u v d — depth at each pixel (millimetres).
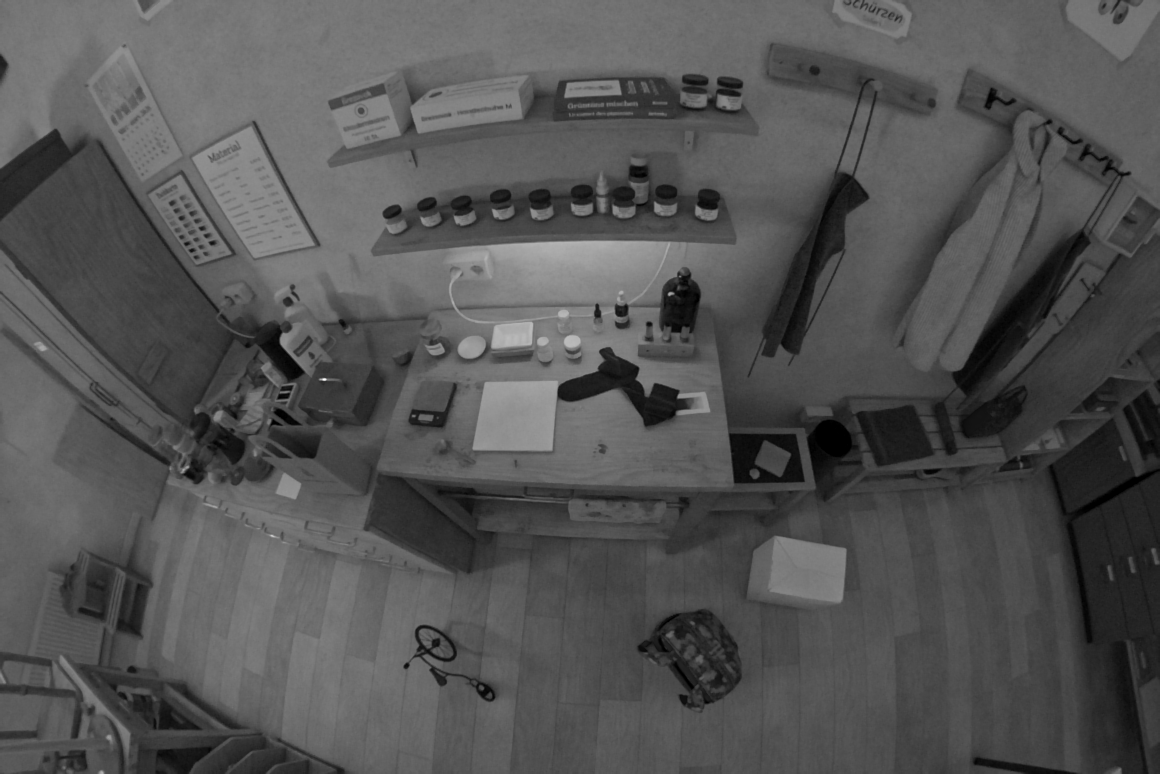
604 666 1428
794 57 569
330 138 769
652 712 1312
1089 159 441
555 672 1425
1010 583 1303
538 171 872
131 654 1264
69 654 884
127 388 910
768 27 541
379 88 583
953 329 928
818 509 1699
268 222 955
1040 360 1107
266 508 960
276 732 1204
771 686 1313
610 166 852
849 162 750
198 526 1792
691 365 1081
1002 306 987
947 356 990
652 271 1110
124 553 1595
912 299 1059
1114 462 1008
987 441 1331
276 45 538
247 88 607
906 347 1052
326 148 791
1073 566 1213
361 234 1027
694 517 1187
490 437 994
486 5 549
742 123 596
